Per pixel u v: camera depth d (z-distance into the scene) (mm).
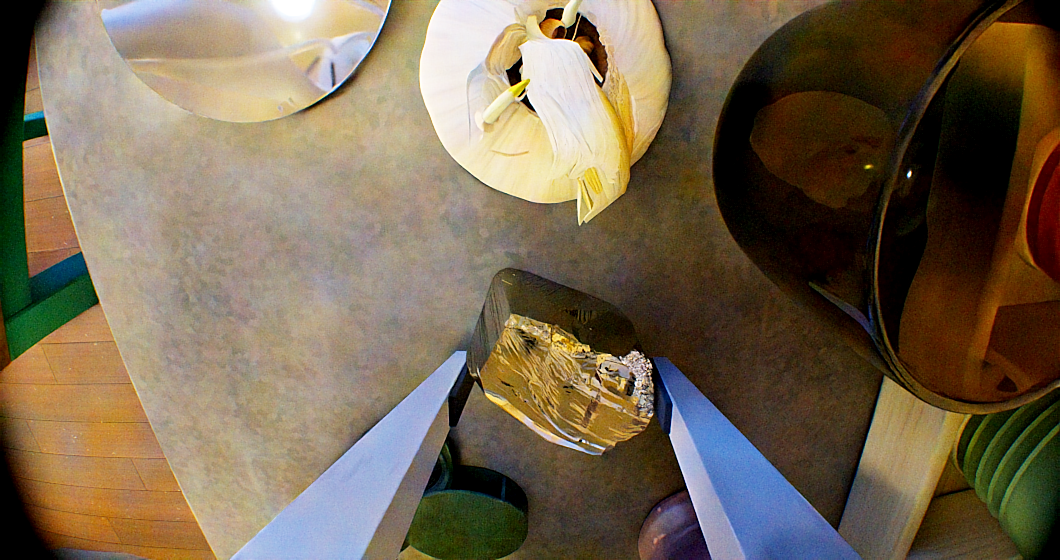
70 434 1187
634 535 207
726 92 141
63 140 135
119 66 129
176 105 129
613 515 202
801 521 83
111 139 136
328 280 157
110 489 1263
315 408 175
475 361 138
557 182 115
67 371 1113
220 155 140
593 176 102
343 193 147
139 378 168
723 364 176
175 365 166
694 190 152
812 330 173
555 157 100
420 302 161
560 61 91
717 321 170
